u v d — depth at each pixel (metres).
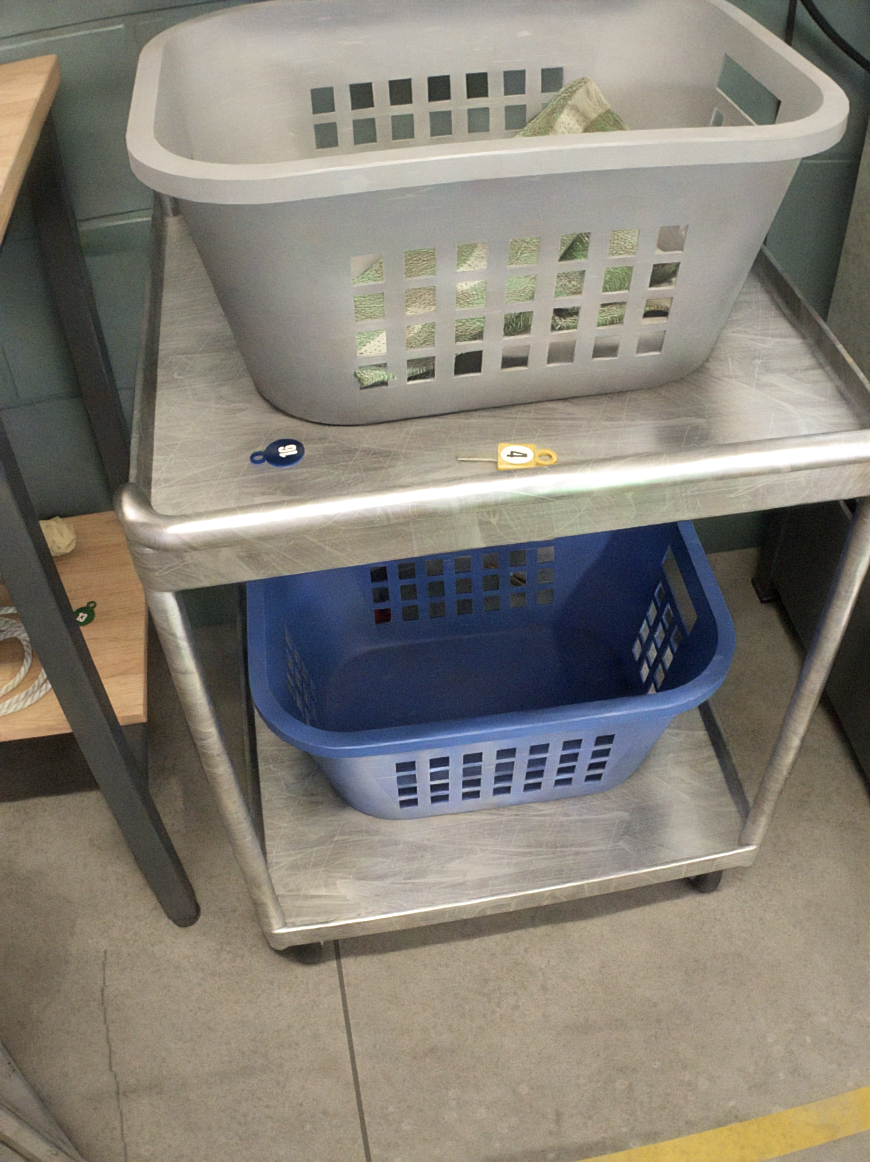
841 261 1.231
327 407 0.776
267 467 0.765
